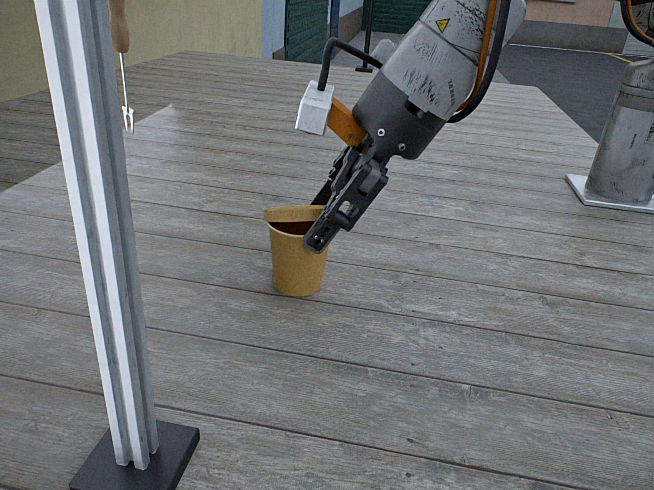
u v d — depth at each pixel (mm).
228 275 544
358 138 454
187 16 2394
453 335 479
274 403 388
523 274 592
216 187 757
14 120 979
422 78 402
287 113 1182
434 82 402
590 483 345
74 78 210
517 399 410
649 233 723
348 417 381
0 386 383
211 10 2680
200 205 696
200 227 638
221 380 405
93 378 397
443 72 398
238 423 368
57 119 215
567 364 454
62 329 446
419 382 420
